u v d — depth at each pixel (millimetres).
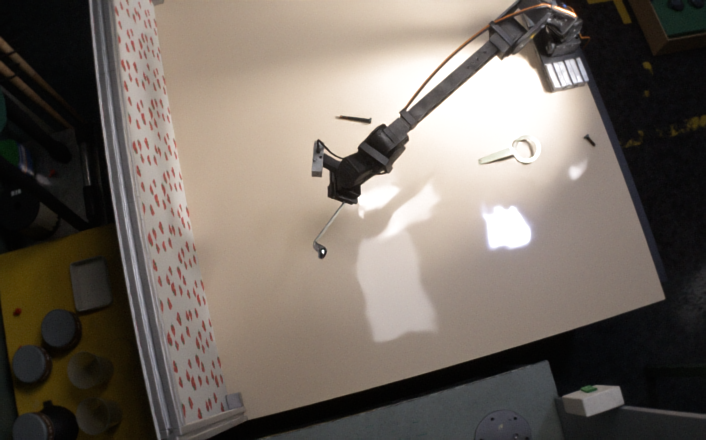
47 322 1350
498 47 1307
